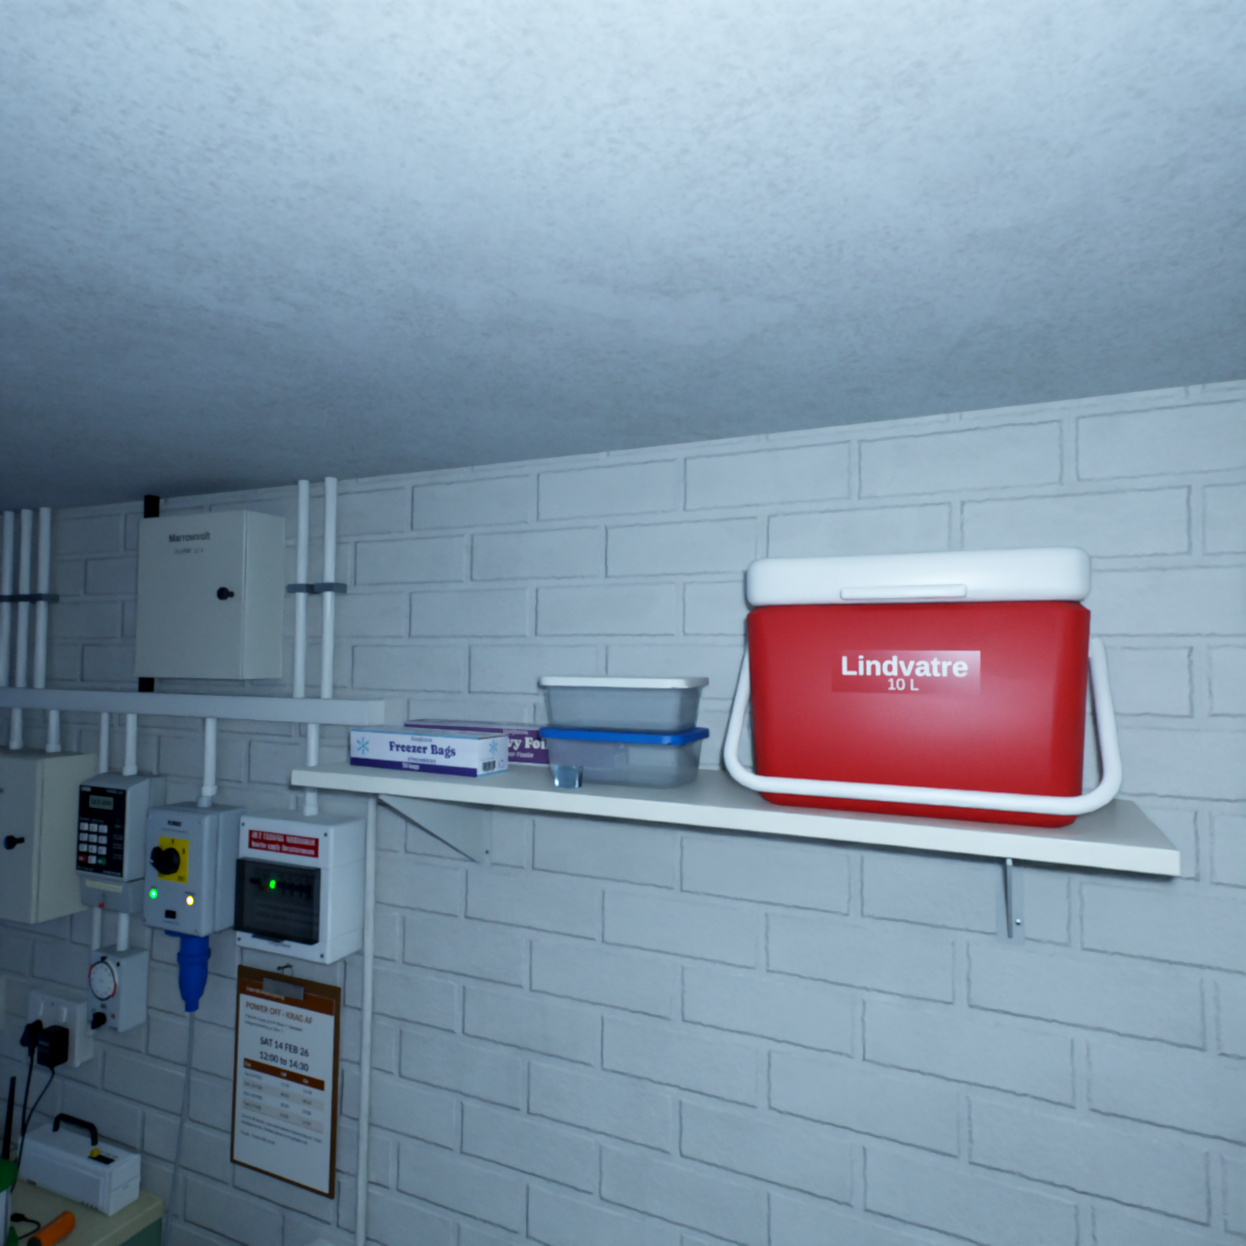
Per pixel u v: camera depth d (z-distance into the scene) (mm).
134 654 1590
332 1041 1331
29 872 1530
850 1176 996
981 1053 941
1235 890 849
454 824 1167
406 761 1055
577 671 1180
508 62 409
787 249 591
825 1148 1010
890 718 772
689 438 1099
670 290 657
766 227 561
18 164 502
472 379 873
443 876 1265
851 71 414
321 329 744
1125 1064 883
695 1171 1078
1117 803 865
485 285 651
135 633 1592
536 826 1199
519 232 570
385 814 1318
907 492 998
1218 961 853
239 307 700
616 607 1158
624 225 559
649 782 969
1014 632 730
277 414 1009
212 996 1464
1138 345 770
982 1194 936
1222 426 868
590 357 805
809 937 1027
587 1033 1151
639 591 1144
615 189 517
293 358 818
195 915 1370
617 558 1160
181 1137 1410
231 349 796
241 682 1466
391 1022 1296
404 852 1299
